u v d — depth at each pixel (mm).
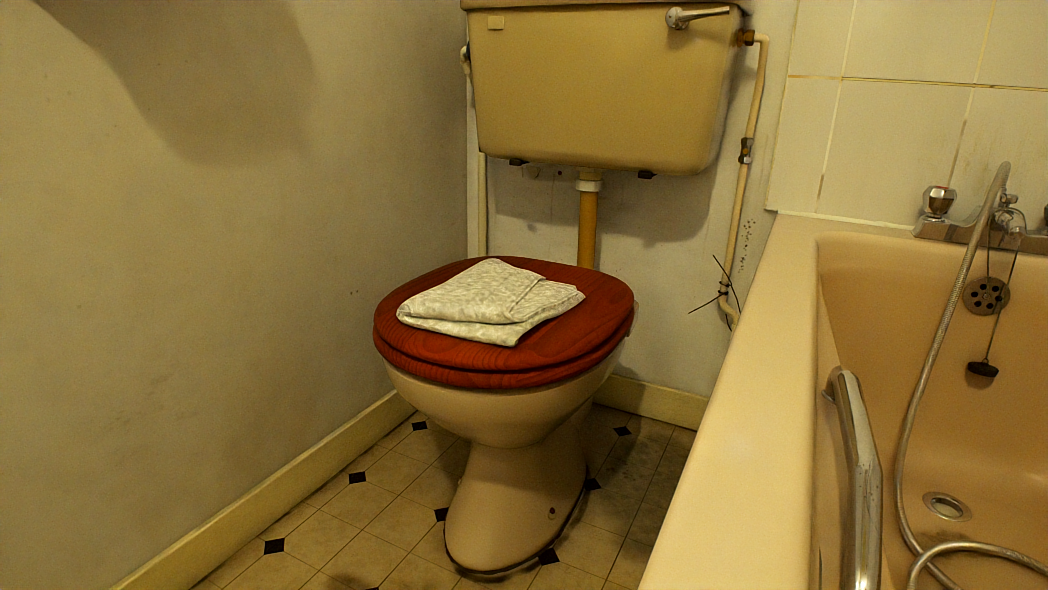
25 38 574
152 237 746
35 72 589
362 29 1016
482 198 1386
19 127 586
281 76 881
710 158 1038
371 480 1147
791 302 647
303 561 945
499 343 705
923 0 902
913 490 910
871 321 985
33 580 675
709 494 339
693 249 1224
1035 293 864
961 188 959
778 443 389
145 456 790
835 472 441
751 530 311
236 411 923
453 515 995
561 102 1055
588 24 979
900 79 952
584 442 1288
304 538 993
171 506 842
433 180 1304
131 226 718
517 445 849
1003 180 884
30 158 601
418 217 1279
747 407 432
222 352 879
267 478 1005
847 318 994
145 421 782
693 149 982
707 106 951
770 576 281
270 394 983
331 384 1121
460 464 1204
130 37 670
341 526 1024
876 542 336
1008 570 746
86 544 731
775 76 1049
